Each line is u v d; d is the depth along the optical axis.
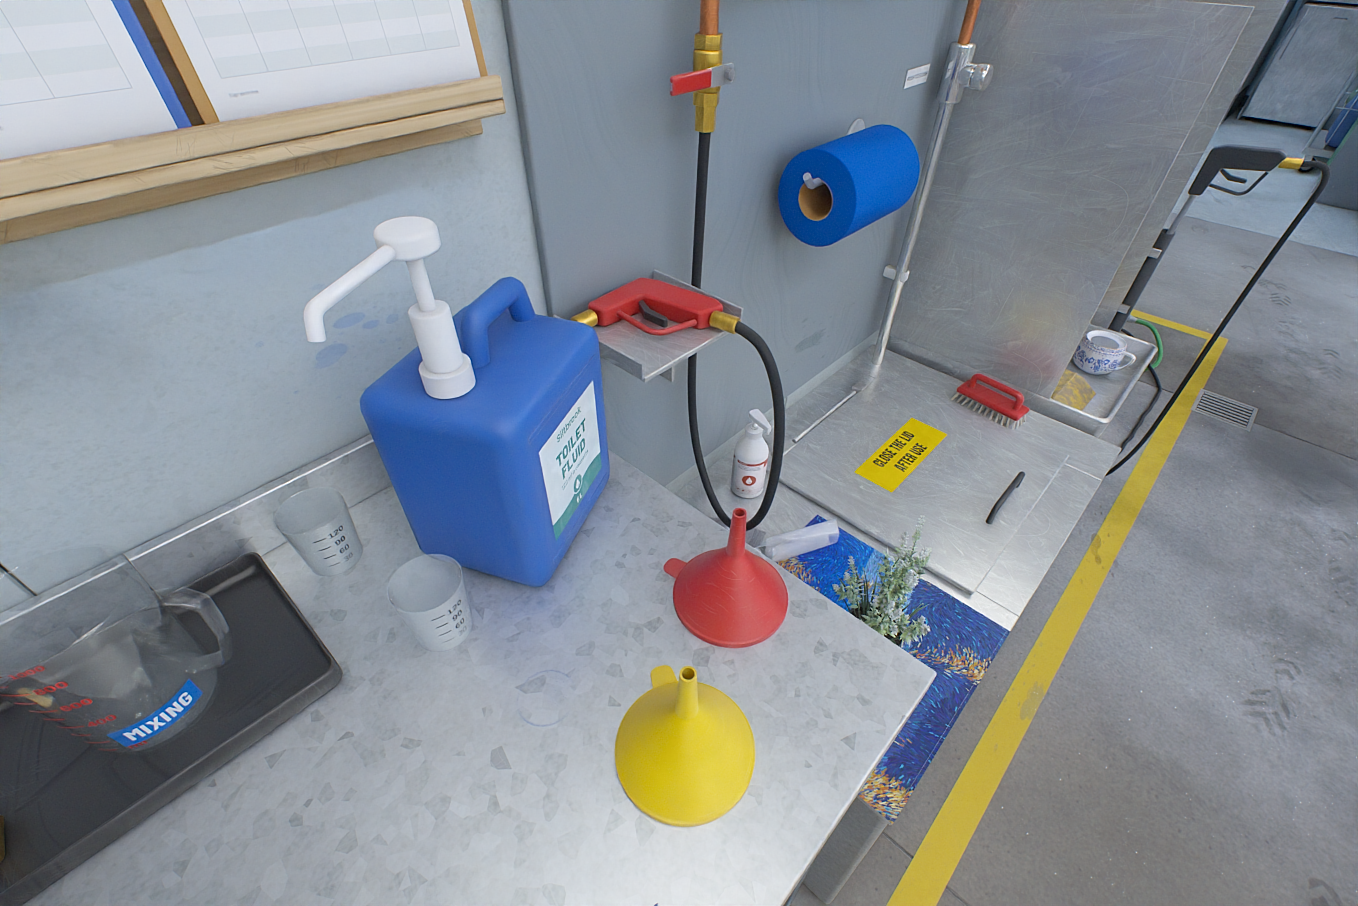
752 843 0.457
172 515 0.581
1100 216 1.248
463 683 0.546
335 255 0.578
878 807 0.843
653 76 0.729
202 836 0.456
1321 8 4.912
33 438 0.479
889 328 1.573
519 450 0.496
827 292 1.332
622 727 0.509
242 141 0.428
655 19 0.694
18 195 0.364
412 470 0.541
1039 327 1.434
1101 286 1.308
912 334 1.667
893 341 1.718
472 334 0.516
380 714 0.525
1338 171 3.883
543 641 0.578
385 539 0.667
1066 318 1.385
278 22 0.429
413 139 0.567
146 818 0.462
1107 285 1.299
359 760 0.497
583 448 0.620
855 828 0.923
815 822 0.468
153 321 0.500
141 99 0.394
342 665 0.558
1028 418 1.486
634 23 0.677
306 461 0.654
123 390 0.507
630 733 0.492
